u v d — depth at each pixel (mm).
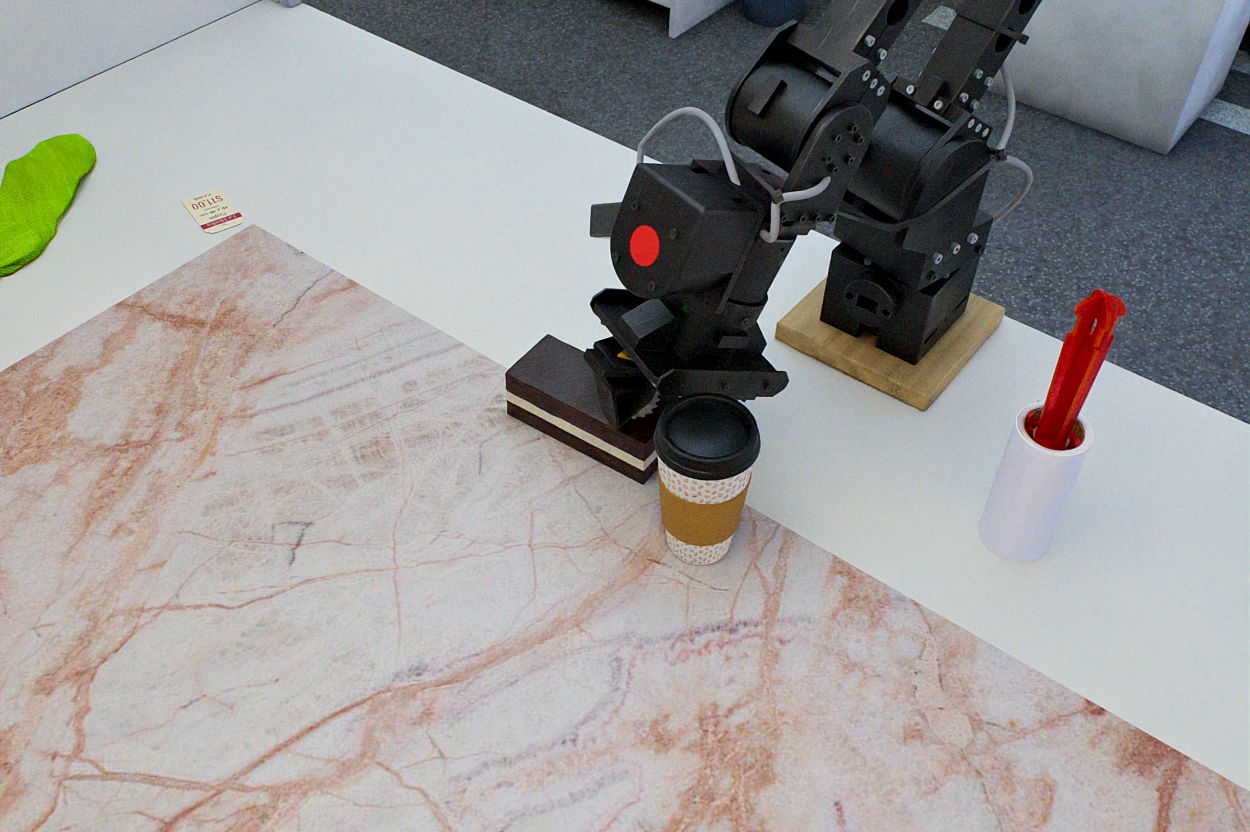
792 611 775
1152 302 2143
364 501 831
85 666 734
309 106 1189
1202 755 712
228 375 915
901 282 884
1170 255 2240
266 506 826
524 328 965
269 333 950
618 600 778
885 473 864
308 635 753
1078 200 2357
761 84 720
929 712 725
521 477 850
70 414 883
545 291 998
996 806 684
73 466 847
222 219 1055
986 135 823
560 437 871
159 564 789
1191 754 712
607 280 1010
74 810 669
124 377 911
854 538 821
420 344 945
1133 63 2413
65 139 1124
